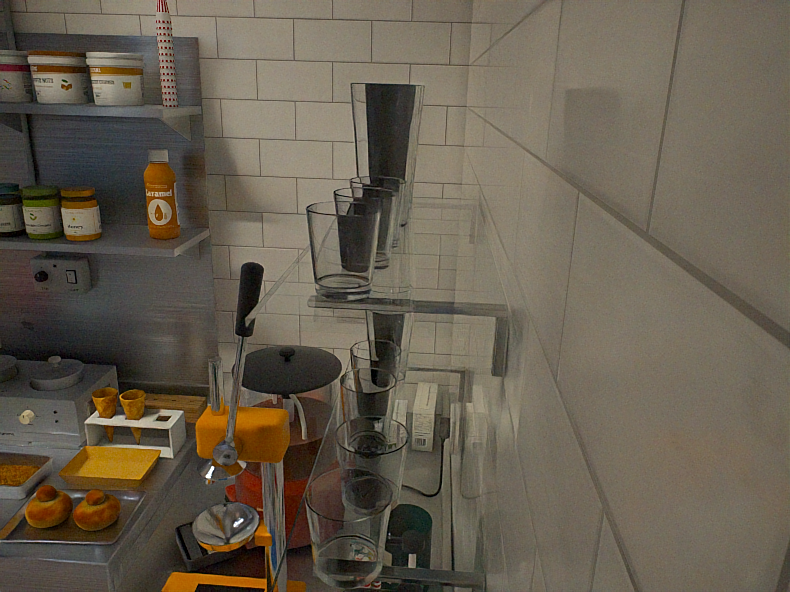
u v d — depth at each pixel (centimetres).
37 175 174.6
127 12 160.4
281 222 174.8
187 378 191.3
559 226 33.2
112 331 188.1
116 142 170.2
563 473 29.4
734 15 14.3
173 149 169.7
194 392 191.2
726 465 13.6
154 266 180.6
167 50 151.6
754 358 12.7
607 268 23.7
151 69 163.6
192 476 156.7
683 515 15.7
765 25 12.9
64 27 162.6
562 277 31.8
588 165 27.5
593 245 25.9
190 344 187.6
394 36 157.7
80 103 153.8
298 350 135.7
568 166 31.7
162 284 182.2
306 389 121.3
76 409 165.4
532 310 40.7
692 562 15.1
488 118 86.0
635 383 19.9
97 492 137.1
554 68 37.0
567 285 30.6
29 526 137.4
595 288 25.3
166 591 117.6
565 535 28.4
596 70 26.9
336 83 162.2
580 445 26.5
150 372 191.5
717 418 14.2
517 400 45.5
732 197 14.0
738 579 12.9
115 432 175.2
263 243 177.0
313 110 164.7
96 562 128.0
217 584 119.6
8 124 163.6
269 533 105.4
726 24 14.7
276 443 98.0
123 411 167.8
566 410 29.4
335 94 163.1
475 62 128.0
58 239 158.9
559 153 34.2
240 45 160.9
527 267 43.8
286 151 168.5
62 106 144.1
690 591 15.1
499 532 52.1
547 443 33.6
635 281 20.4
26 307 187.6
